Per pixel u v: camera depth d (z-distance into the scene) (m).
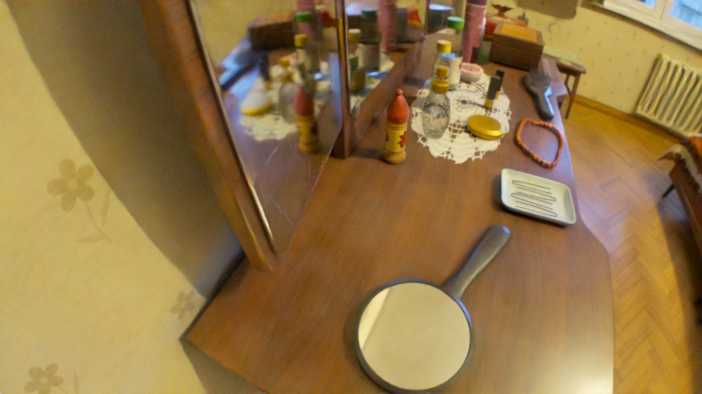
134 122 0.182
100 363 0.192
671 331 0.741
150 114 0.193
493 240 0.311
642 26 1.290
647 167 1.421
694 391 0.552
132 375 0.229
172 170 0.229
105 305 0.193
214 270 0.318
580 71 1.523
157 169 0.214
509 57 0.661
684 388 0.577
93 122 0.153
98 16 0.128
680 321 0.754
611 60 1.605
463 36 0.634
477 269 0.288
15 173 0.112
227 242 0.327
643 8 1.217
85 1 0.116
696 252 0.947
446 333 0.248
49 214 0.139
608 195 1.280
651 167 1.419
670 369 0.646
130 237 0.206
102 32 0.135
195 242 0.279
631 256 1.015
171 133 0.217
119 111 0.168
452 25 0.470
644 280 0.923
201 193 0.269
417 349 0.240
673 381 0.612
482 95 0.562
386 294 0.279
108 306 0.196
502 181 0.369
